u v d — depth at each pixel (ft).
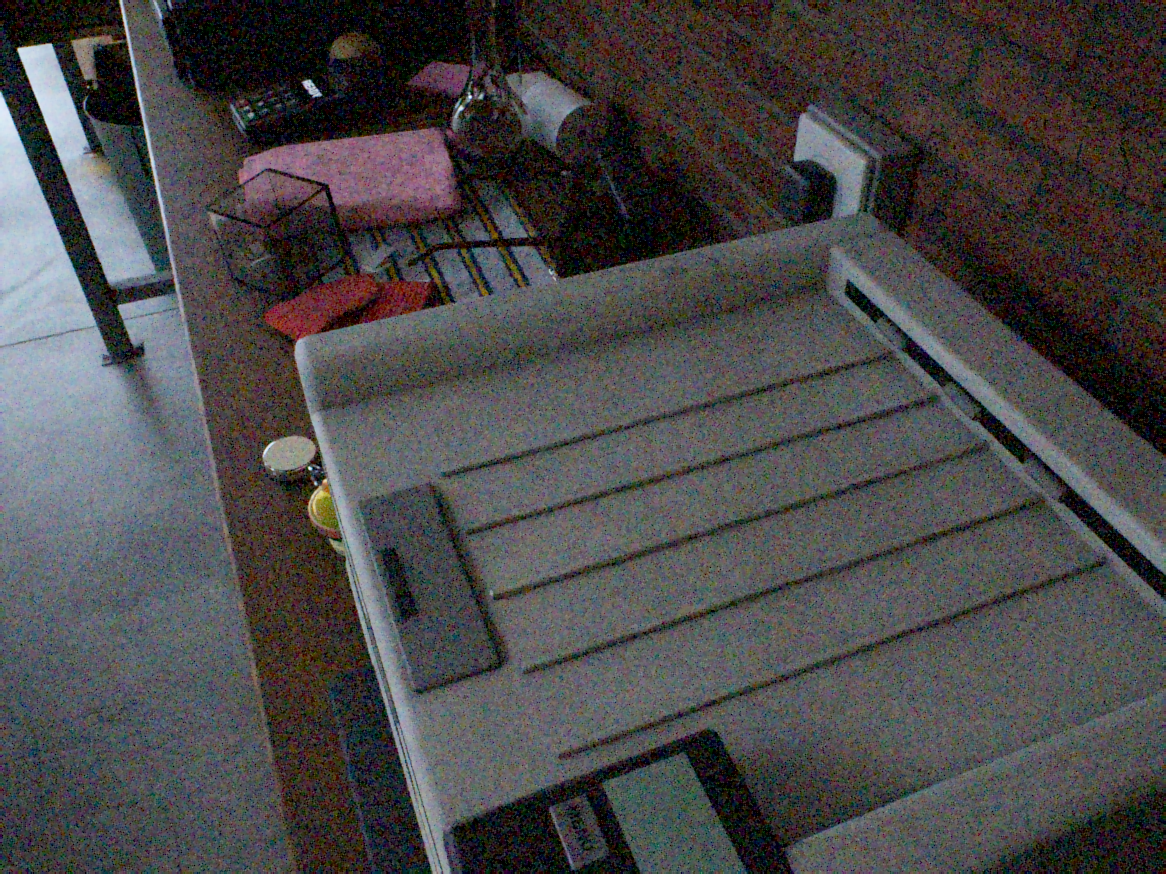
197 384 2.697
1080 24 1.750
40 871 4.703
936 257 2.274
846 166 2.264
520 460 1.601
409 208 3.223
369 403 1.709
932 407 1.689
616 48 3.605
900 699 1.268
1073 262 1.916
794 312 1.898
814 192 2.299
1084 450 1.473
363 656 2.034
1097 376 1.925
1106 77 1.725
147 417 7.128
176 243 3.233
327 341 1.677
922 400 1.691
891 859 1.015
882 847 1.025
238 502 2.362
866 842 1.029
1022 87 1.905
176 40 3.982
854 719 1.247
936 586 1.403
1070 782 1.076
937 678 1.290
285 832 1.763
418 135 3.678
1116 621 1.355
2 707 5.366
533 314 1.745
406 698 1.276
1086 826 1.066
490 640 1.327
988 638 1.336
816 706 1.261
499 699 1.273
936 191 2.220
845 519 1.500
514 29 4.607
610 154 3.253
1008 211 2.039
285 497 2.373
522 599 1.392
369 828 1.530
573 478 1.569
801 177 2.311
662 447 1.621
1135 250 1.766
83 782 5.038
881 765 1.200
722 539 1.472
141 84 4.178
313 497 2.199
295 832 1.759
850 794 1.173
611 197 3.380
